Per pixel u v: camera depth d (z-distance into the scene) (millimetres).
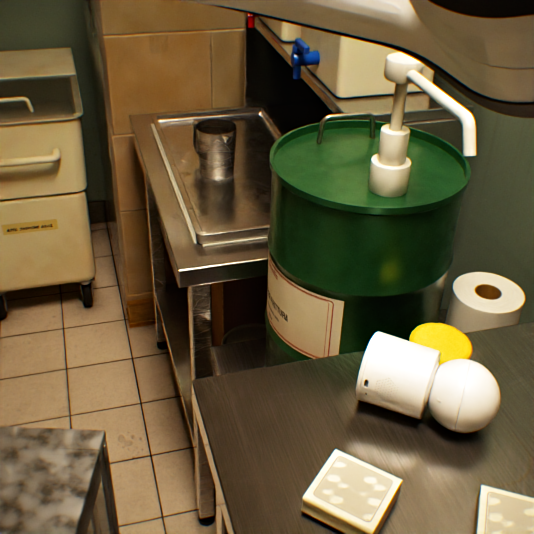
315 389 874
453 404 778
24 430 965
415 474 771
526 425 834
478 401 773
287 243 1030
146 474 1862
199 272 1304
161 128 1785
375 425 828
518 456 795
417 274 1005
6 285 2255
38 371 2172
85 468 915
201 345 1420
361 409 848
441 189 995
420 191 988
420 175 1029
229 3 354
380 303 1014
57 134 2023
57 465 918
